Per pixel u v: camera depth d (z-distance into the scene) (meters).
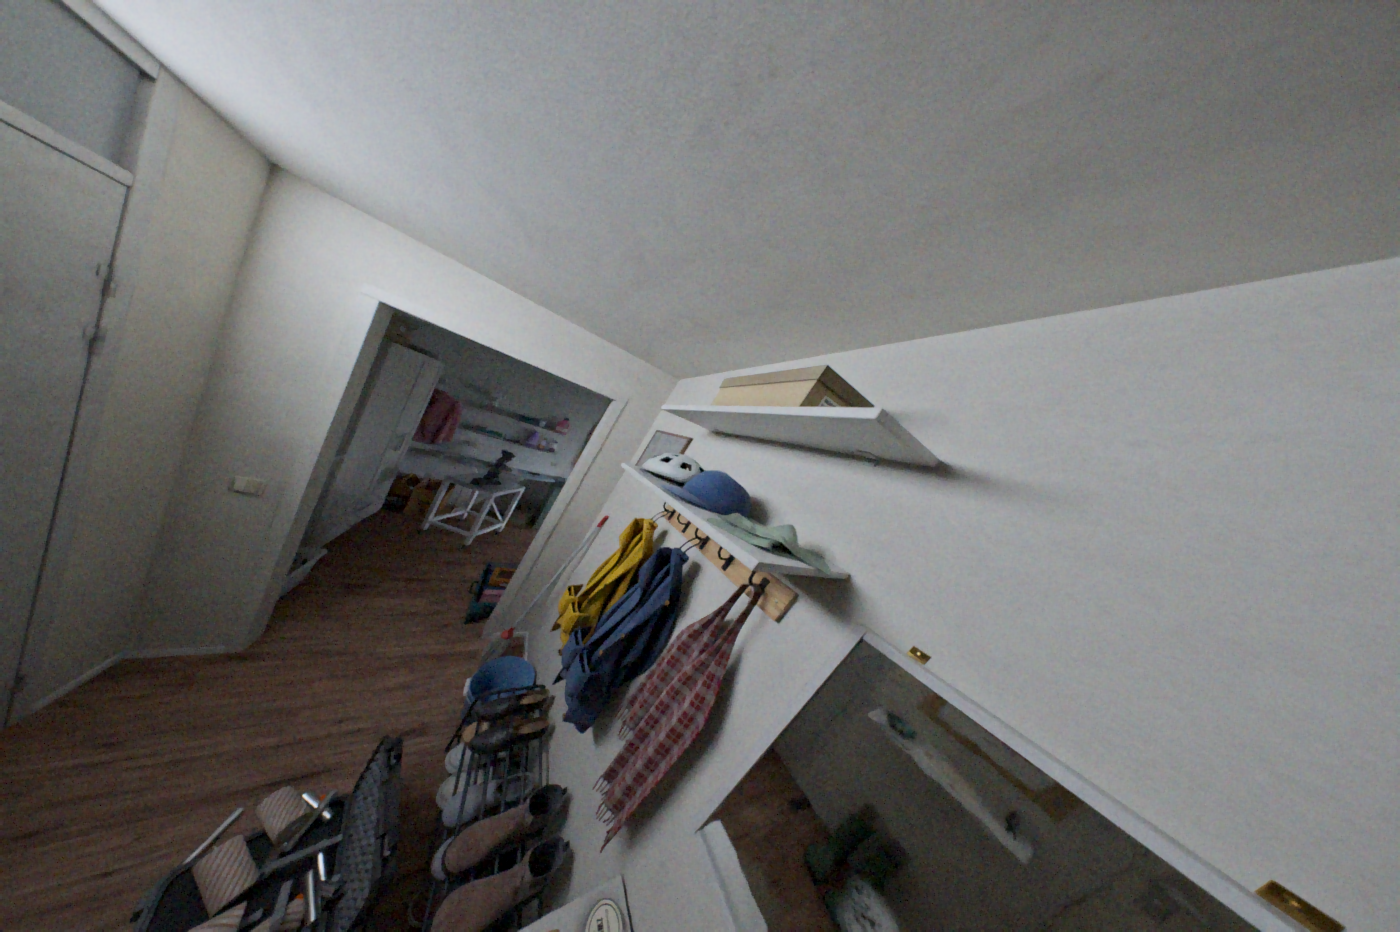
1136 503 0.303
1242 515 0.259
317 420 1.044
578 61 0.321
